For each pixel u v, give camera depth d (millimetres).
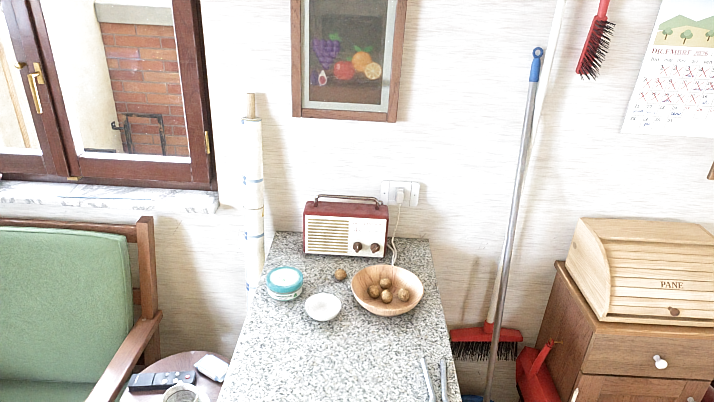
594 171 1424
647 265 1300
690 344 1307
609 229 1388
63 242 1414
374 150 1413
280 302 1219
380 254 1399
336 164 1437
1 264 1418
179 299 1692
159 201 1482
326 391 977
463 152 1408
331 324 1155
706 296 1280
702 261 1312
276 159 1435
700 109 1313
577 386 1393
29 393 1481
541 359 1527
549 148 1395
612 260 1305
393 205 1495
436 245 1559
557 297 1558
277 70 1313
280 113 1369
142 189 1549
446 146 1401
